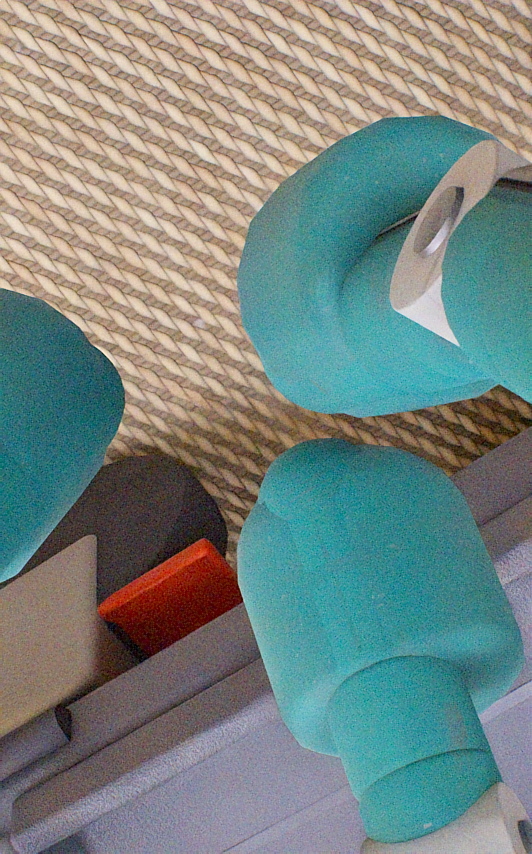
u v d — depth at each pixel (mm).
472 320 84
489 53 452
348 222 112
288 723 133
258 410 502
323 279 111
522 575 318
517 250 77
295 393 129
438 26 447
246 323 127
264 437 507
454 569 131
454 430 513
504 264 78
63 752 358
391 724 122
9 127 449
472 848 115
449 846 116
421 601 127
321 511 133
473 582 131
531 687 355
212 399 499
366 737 123
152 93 448
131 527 450
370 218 112
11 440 121
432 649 126
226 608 425
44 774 357
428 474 137
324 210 112
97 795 336
